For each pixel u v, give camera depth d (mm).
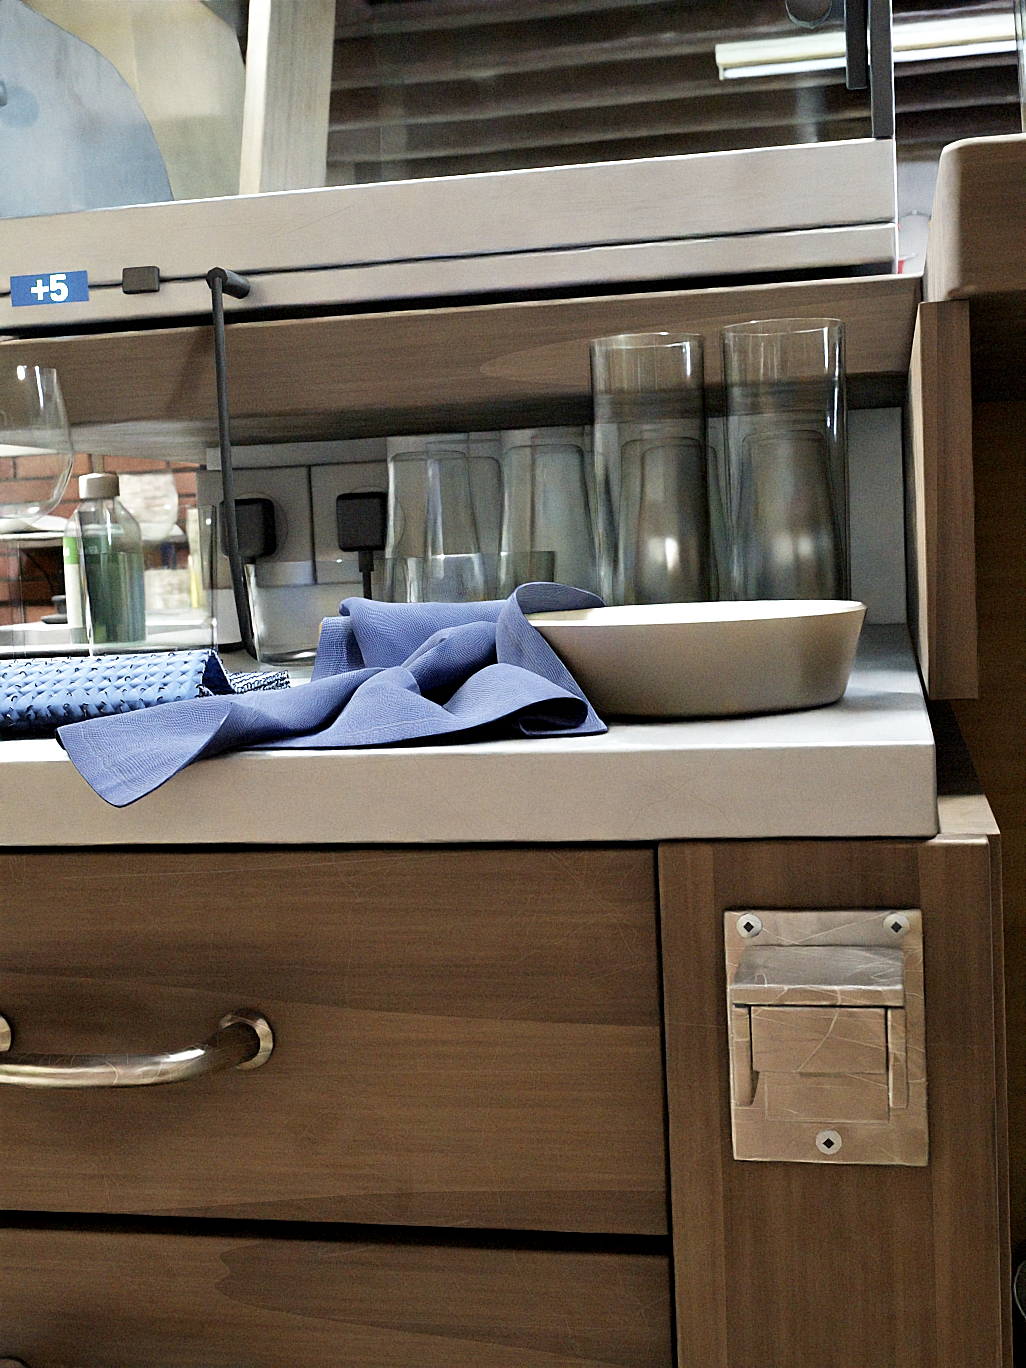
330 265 1002
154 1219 613
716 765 533
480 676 626
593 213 967
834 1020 478
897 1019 475
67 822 580
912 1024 522
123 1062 550
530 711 588
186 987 589
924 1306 533
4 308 1044
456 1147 574
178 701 623
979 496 1158
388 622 765
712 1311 547
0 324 1046
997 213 609
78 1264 607
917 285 923
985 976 520
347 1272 586
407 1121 577
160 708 614
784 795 530
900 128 8141
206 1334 599
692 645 597
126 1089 597
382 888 572
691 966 538
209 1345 599
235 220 1010
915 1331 534
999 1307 529
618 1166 563
